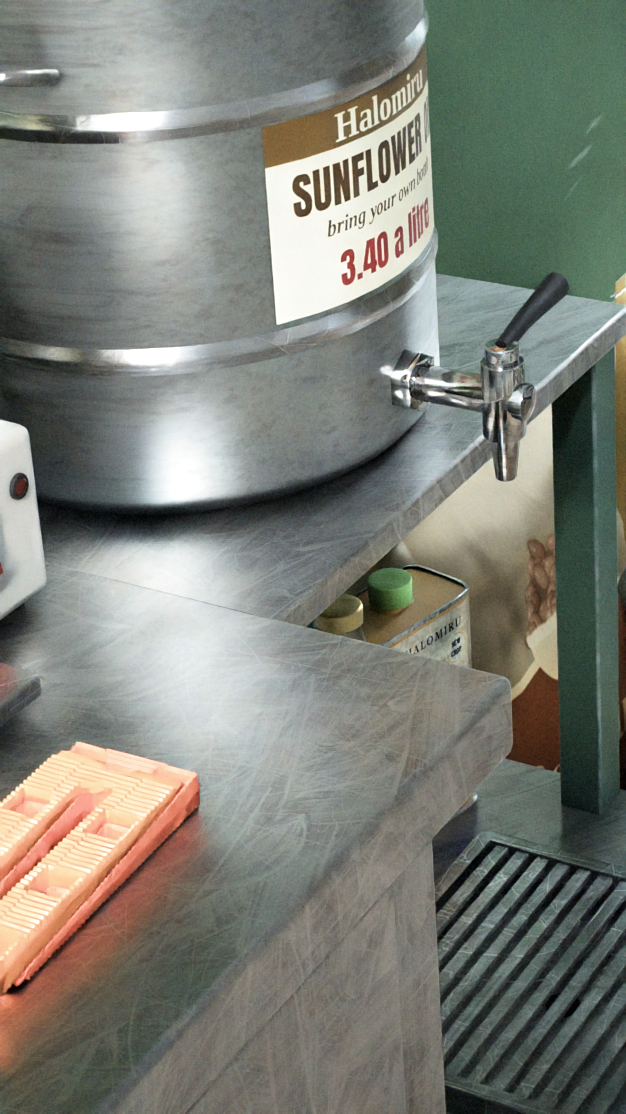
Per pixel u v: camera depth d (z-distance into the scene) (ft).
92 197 4.739
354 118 4.834
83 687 3.982
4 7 4.625
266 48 4.661
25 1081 3.168
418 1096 4.140
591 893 5.889
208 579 4.820
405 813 3.684
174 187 4.723
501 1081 5.342
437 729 3.805
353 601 5.768
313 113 4.763
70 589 4.261
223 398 4.919
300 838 3.584
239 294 4.837
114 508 5.047
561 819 6.298
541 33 8.198
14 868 3.513
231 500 5.025
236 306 4.846
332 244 4.891
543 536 7.109
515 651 7.007
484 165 8.019
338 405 5.034
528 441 7.235
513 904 5.879
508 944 5.757
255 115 4.694
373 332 5.043
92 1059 3.196
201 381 4.896
